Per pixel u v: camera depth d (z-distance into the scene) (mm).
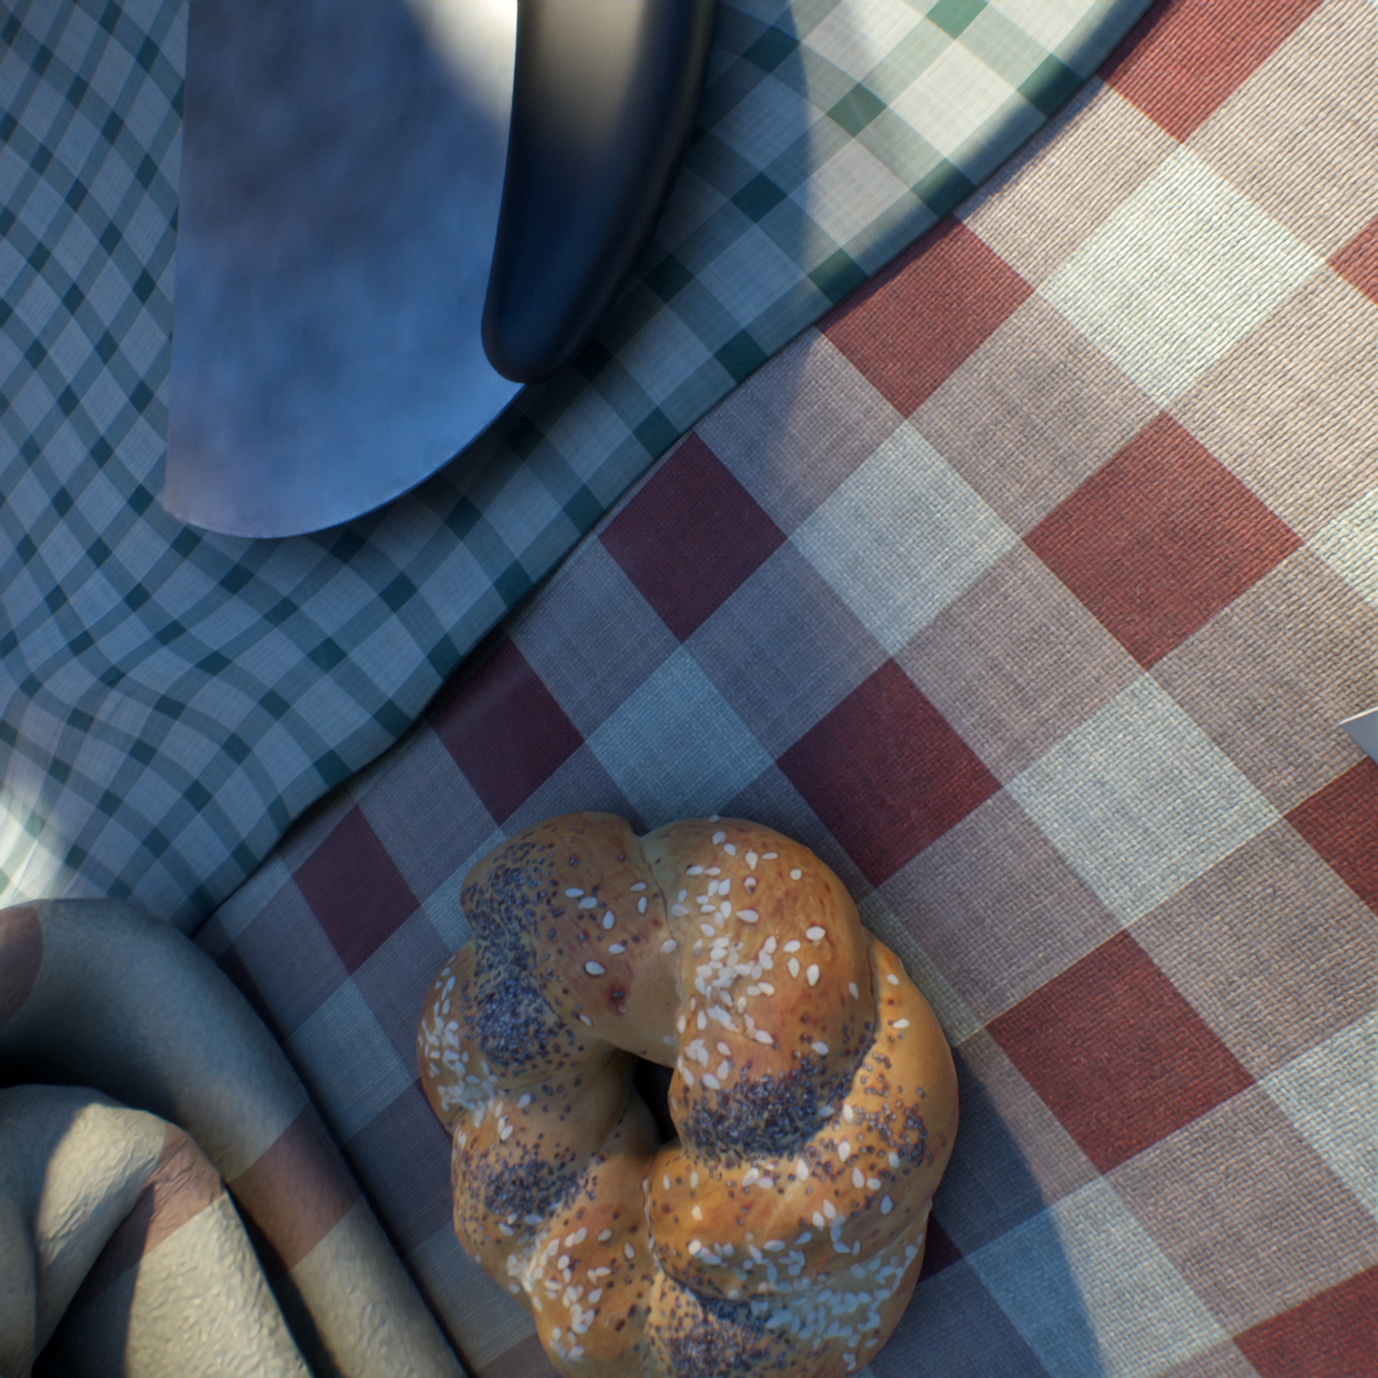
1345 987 119
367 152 174
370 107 175
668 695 161
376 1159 191
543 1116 143
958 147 138
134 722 214
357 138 176
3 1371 150
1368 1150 118
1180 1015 127
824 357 148
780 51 150
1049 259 134
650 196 145
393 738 181
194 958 196
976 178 137
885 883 145
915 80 140
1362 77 117
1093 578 132
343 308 175
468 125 164
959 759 140
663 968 132
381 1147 190
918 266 142
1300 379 121
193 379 193
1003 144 135
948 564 140
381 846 189
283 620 191
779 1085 122
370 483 169
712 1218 126
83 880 229
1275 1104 122
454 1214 153
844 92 145
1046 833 135
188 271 196
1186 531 127
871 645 145
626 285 162
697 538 158
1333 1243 120
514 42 160
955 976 140
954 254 139
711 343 155
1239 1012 124
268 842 197
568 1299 137
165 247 215
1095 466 131
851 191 145
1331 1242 120
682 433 158
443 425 162
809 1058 123
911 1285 134
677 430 158
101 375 226
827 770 149
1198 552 126
